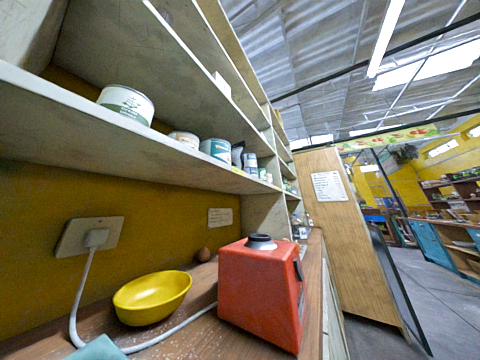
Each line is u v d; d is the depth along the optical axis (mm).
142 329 206
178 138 267
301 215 1357
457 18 2204
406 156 2355
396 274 871
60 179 270
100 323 218
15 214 222
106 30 245
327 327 236
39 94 102
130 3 213
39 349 178
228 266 235
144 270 351
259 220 742
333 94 3884
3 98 105
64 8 213
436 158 5489
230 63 509
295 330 168
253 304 198
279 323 176
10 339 192
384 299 946
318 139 6555
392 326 976
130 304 246
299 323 184
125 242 332
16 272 212
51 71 295
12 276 208
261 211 752
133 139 168
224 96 391
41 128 143
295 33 2703
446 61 2788
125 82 345
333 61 3086
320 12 2268
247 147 719
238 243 291
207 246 546
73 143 176
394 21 719
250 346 178
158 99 399
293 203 1432
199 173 331
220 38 622
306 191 1424
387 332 930
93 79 336
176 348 177
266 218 726
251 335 194
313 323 212
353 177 6441
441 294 1323
